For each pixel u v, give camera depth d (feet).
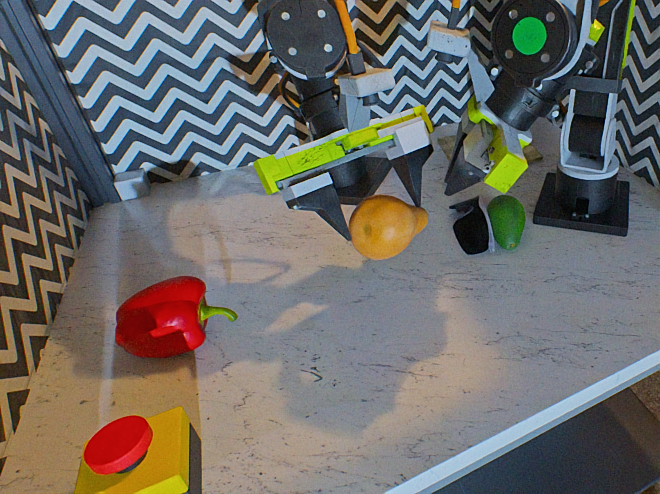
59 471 1.350
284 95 2.362
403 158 1.671
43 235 1.940
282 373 1.629
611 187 2.339
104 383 1.597
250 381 1.602
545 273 2.066
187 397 1.551
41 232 1.931
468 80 3.378
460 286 1.997
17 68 2.125
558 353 1.699
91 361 1.674
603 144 2.141
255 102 2.777
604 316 1.850
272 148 2.945
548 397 1.548
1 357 1.483
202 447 1.408
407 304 1.908
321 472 1.346
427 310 1.880
